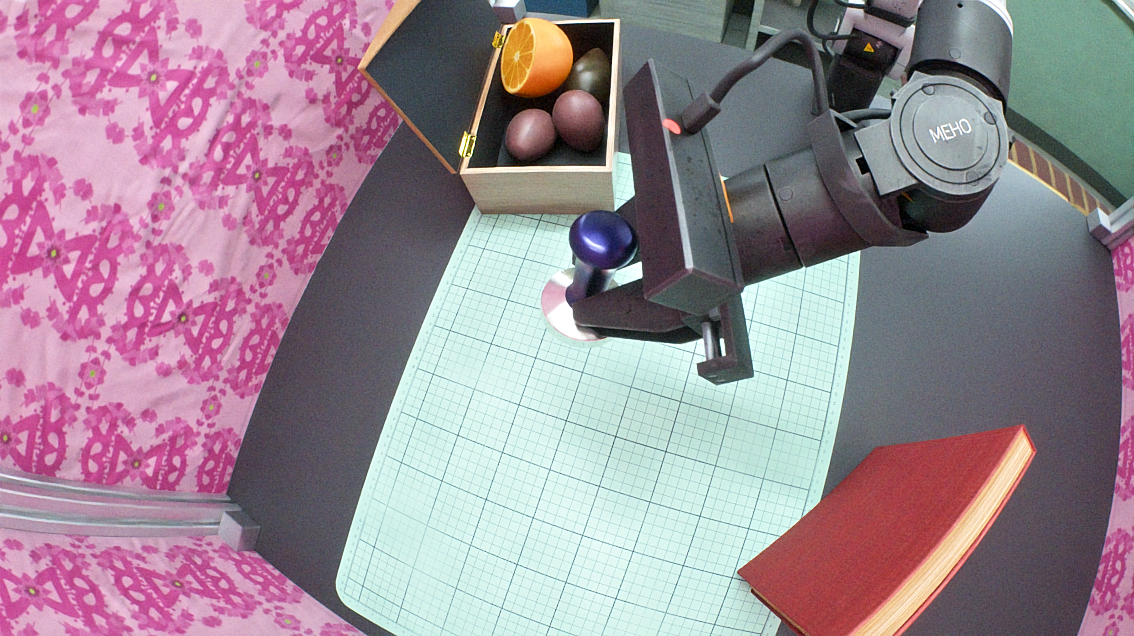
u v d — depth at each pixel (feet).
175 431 1.195
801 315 1.437
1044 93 3.794
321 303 1.687
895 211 0.538
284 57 1.190
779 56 5.580
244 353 1.479
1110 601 0.664
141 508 0.951
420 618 1.271
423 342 1.569
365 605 1.298
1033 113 4.247
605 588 1.252
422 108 1.243
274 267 1.523
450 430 1.462
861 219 0.551
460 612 1.269
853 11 1.167
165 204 0.976
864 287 1.443
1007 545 1.050
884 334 1.382
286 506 1.444
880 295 1.426
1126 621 0.494
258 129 1.225
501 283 1.601
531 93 1.586
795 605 0.791
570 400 1.447
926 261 1.438
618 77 1.595
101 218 0.764
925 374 1.316
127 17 0.585
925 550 0.605
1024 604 0.940
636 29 1.963
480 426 1.455
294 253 1.605
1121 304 1.164
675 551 1.263
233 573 1.156
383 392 1.538
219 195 1.171
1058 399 1.166
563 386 1.464
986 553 1.065
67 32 0.426
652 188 0.570
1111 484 0.961
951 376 1.296
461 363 1.528
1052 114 3.959
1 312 0.477
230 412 1.460
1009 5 3.102
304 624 1.130
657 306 0.766
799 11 4.948
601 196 1.516
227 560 1.207
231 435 1.483
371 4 1.434
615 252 0.768
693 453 1.350
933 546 0.594
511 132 1.581
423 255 1.688
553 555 1.302
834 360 1.376
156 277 1.016
